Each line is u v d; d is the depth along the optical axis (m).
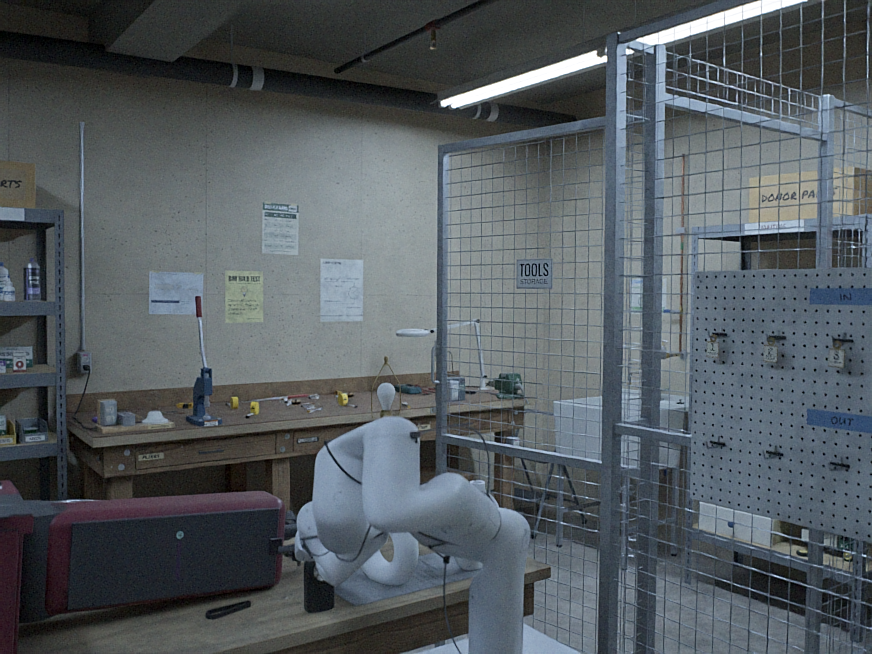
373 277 4.816
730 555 4.425
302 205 4.530
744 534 3.861
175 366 4.144
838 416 1.665
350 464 1.248
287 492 3.798
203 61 3.827
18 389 3.717
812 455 1.714
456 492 1.179
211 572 1.831
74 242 3.838
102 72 3.883
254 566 1.892
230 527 1.854
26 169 3.369
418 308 5.013
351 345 4.745
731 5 1.890
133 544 1.727
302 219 4.533
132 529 1.725
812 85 3.991
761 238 4.230
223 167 4.256
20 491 3.735
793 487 1.751
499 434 4.597
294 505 4.564
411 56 4.476
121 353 3.984
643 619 2.341
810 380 1.716
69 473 3.859
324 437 3.860
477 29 4.009
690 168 4.604
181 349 4.159
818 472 1.704
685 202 4.637
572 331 5.403
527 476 5.393
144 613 1.784
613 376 2.209
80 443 3.632
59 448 3.401
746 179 4.309
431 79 4.956
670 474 4.756
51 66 3.749
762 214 3.785
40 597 1.630
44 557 1.633
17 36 3.353
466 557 1.391
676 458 4.500
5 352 3.527
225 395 4.282
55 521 1.645
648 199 2.119
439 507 1.145
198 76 3.821
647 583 2.328
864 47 3.773
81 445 3.615
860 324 1.626
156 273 4.070
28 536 1.612
